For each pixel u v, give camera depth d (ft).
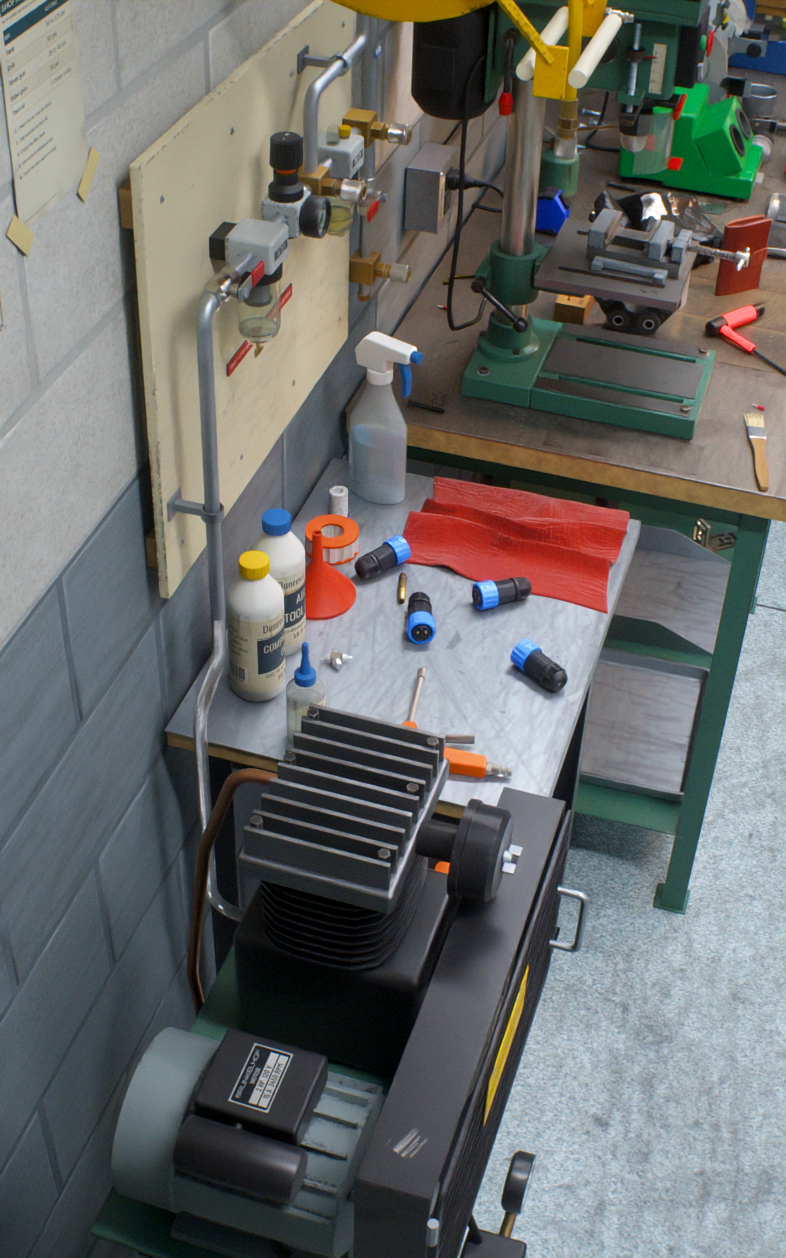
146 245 4.862
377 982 4.658
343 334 7.104
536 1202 7.681
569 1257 7.452
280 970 4.767
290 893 4.487
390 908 4.383
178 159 4.943
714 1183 7.770
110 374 5.071
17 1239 5.847
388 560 6.894
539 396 7.617
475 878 4.411
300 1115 4.158
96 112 4.564
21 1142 5.700
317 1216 4.184
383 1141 3.995
